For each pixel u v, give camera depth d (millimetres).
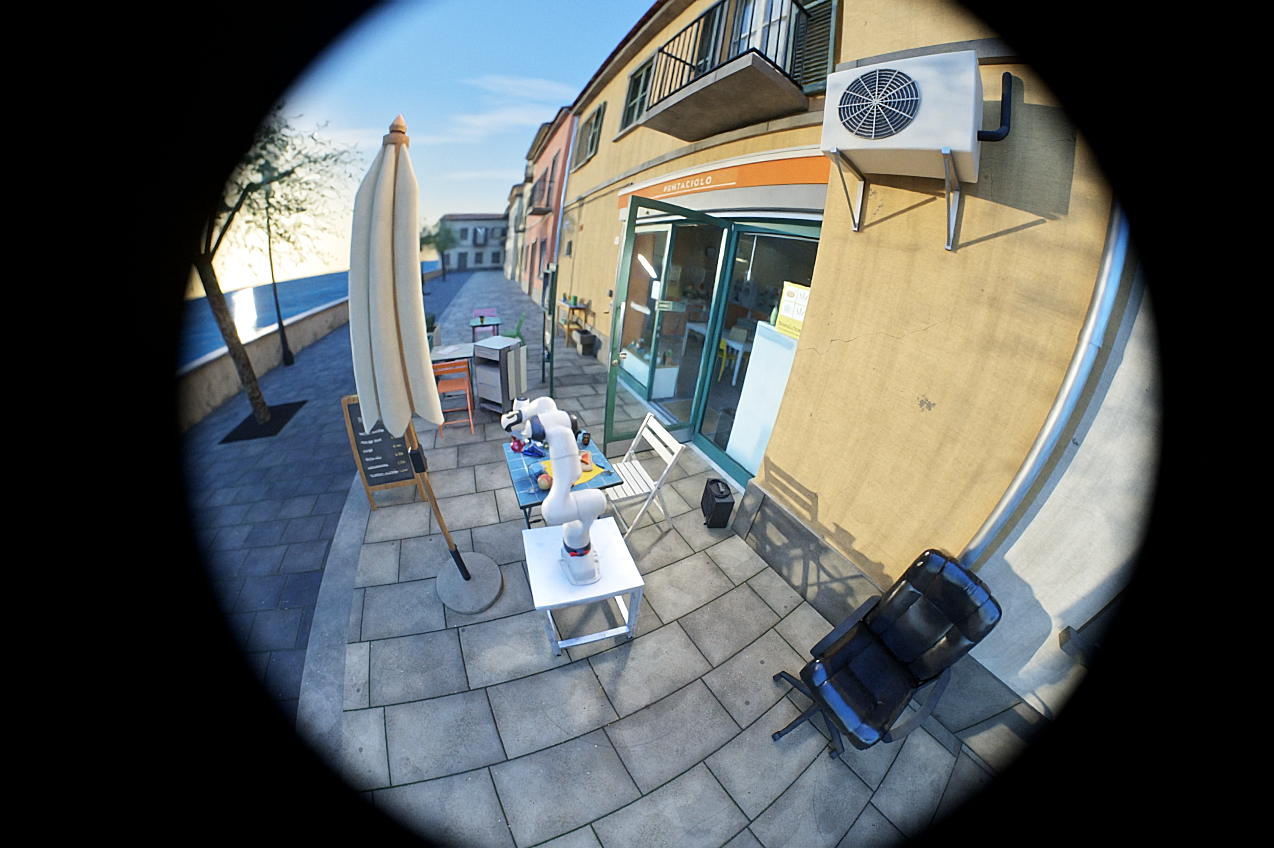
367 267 635
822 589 1664
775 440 2002
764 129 1933
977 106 440
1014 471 758
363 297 658
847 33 801
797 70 1489
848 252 1355
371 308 672
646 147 3578
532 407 1217
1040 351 634
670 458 1983
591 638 1303
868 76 685
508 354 3004
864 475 1458
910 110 625
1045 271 552
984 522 821
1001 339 779
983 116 524
